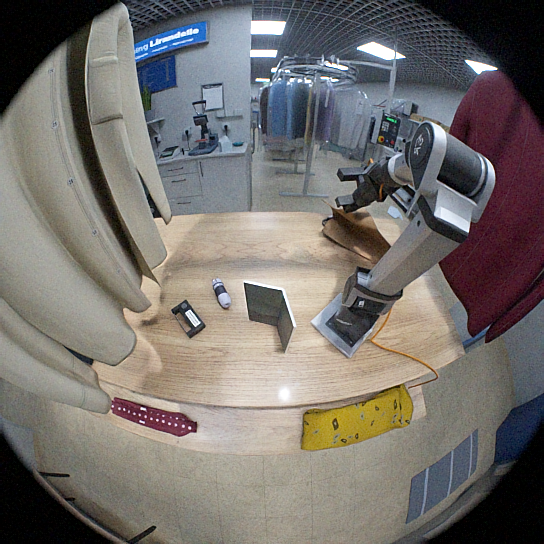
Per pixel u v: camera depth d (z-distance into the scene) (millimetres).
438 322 436
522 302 130
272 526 407
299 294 506
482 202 97
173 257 586
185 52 837
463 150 83
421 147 115
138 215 327
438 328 423
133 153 278
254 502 561
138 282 391
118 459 584
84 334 171
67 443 443
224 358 389
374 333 429
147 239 373
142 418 403
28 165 58
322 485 640
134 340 290
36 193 90
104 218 259
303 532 349
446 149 91
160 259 431
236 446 403
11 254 56
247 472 722
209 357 388
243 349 405
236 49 914
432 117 1765
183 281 523
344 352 391
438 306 474
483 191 90
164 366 363
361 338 410
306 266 572
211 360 384
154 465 648
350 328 389
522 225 125
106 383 464
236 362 385
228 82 1233
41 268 102
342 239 653
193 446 387
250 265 569
